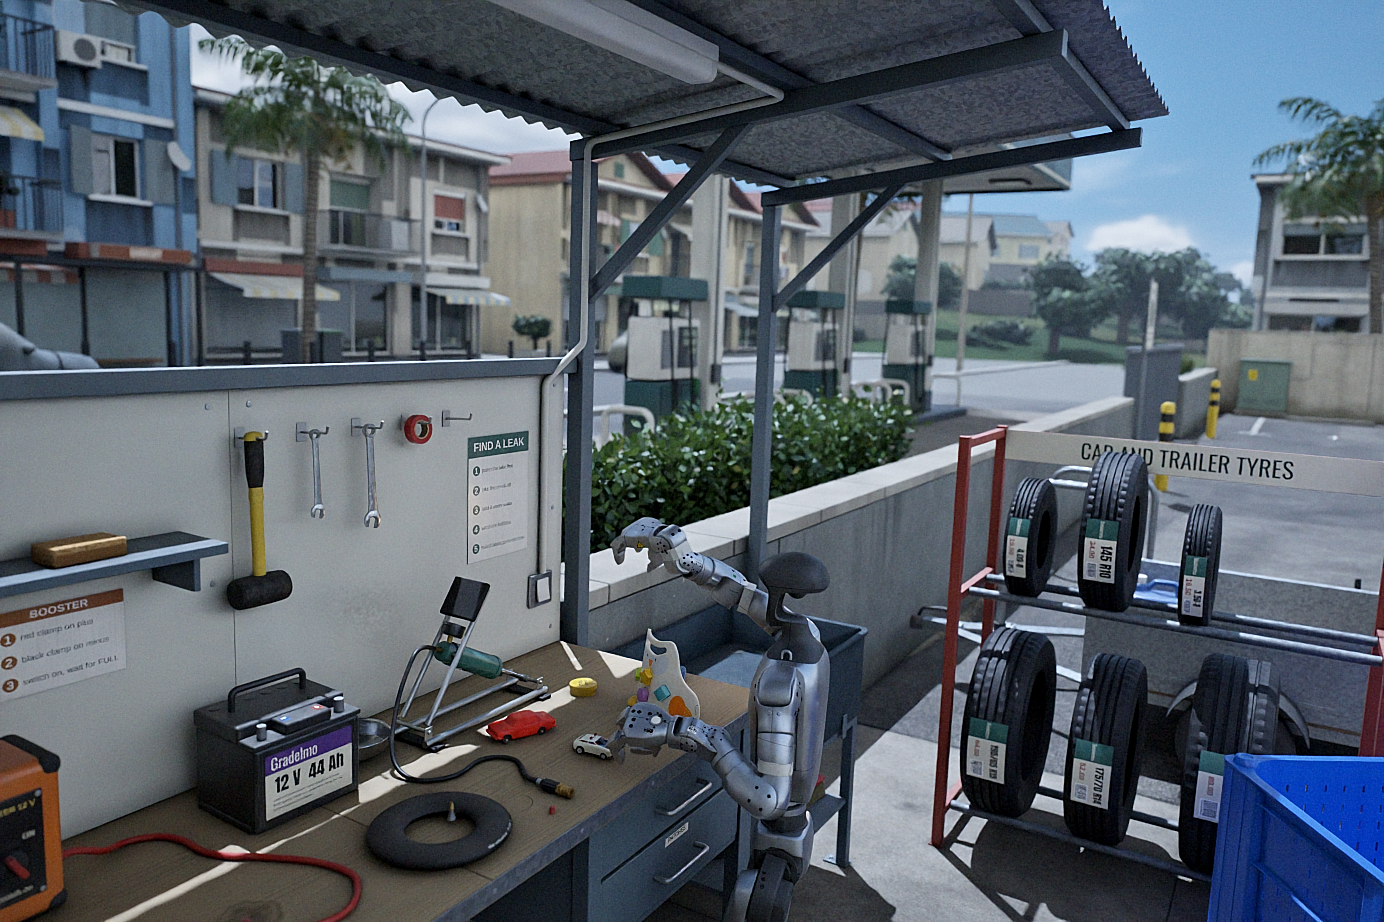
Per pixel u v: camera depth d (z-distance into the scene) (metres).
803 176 3.395
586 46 1.967
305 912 1.443
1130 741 3.549
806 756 1.895
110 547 1.525
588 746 1.982
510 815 1.740
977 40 2.088
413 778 1.846
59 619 1.567
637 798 1.872
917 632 5.462
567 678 2.400
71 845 1.597
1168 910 3.084
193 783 1.795
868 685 4.873
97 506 1.602
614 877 1.922
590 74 2.150
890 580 4.999
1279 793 2.329
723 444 4.396
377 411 2.071
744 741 2.334
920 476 5.222
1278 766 2.514
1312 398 21.863
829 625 3.259
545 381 2.497
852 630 3.217
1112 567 3.029
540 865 1.635
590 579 2.936
